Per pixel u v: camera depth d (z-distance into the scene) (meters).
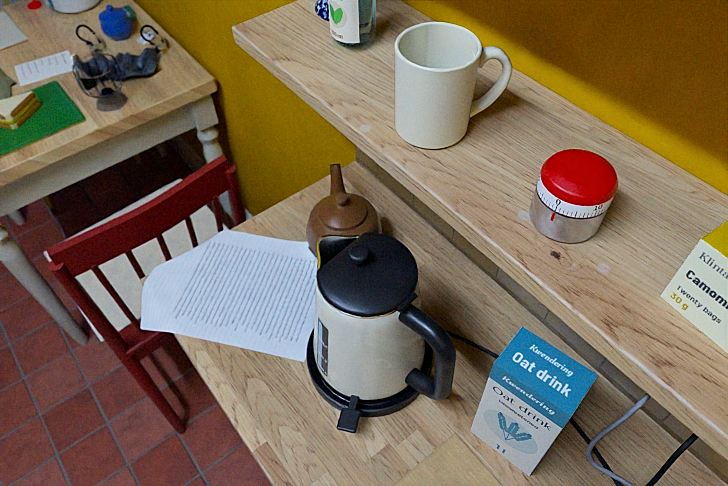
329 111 0.616
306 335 0.845
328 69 0.657
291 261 0.933
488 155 0.559
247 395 0.788
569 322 0.458
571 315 0.451
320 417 0.766
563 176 0.452
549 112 0.598
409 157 0.560
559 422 0.578
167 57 1.582
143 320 0.901
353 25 0.647
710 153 0.513
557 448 0.732
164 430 1.689
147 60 1.543
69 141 1.368
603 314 0.442
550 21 0.581
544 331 0.840
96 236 1.027
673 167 0.542
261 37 0.703
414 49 0.551
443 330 0.616
